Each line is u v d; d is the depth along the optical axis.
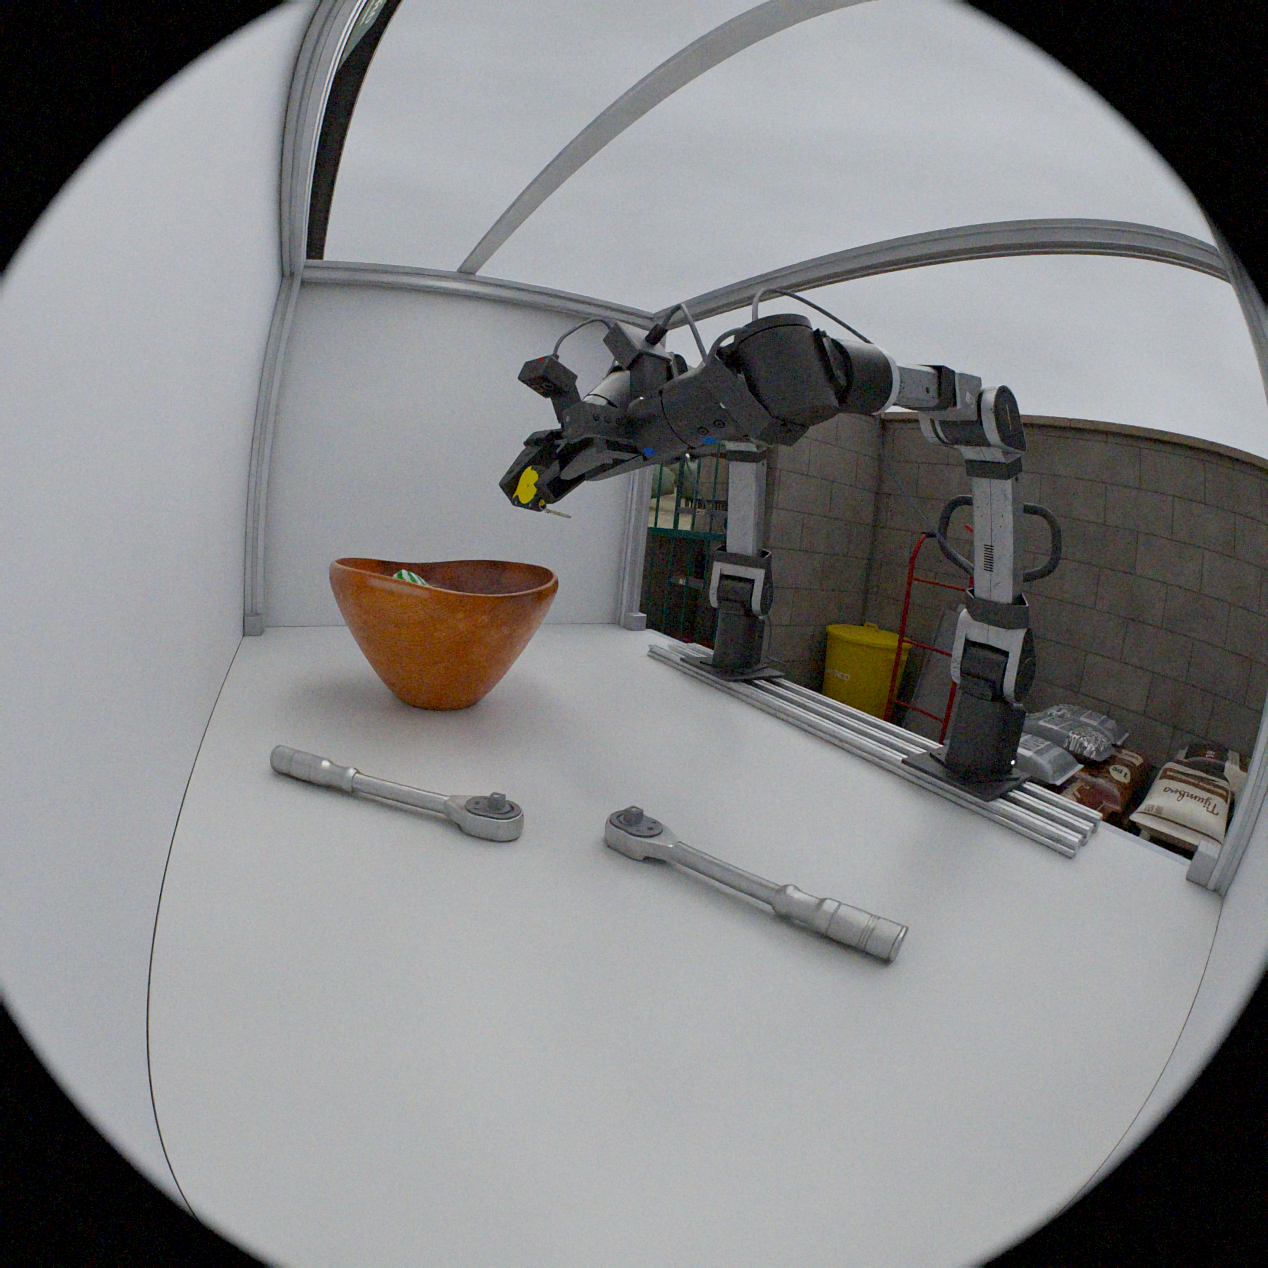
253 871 0.354
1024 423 2.395
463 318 1.099
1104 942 0.308
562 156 0.588
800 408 0.356
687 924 0.382
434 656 0.662
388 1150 0.170
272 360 0.910
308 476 1.033
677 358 0.632
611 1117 0.216
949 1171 0.151
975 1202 0.118
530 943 0.347
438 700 0.719
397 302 1.024
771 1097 0.230
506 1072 0.238
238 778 0.479
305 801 0.470
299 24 0.142
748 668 0.999
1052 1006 0.258
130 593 0.299
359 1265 0.085
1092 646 2.176
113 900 0.199
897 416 3.111
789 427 0.390
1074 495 2.213
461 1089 0.221
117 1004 0.149
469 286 1.049
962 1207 0.118
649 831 0.465
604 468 0.526
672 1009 0.298
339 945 0.307
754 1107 0.223
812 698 0.908
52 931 0.111
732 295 1.015
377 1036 0.243
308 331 0.952
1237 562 1.386
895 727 0.782
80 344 0.145
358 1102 0.194
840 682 3.044
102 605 0.242
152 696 0.351
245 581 0.982
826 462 3.068
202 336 0.394
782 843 0.501
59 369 0.131
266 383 0.910
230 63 0.102
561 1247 0.131
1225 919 0.227
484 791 0.548
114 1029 0.130
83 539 0.205
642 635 1.336
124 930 0.201
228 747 0.536
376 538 1.132
